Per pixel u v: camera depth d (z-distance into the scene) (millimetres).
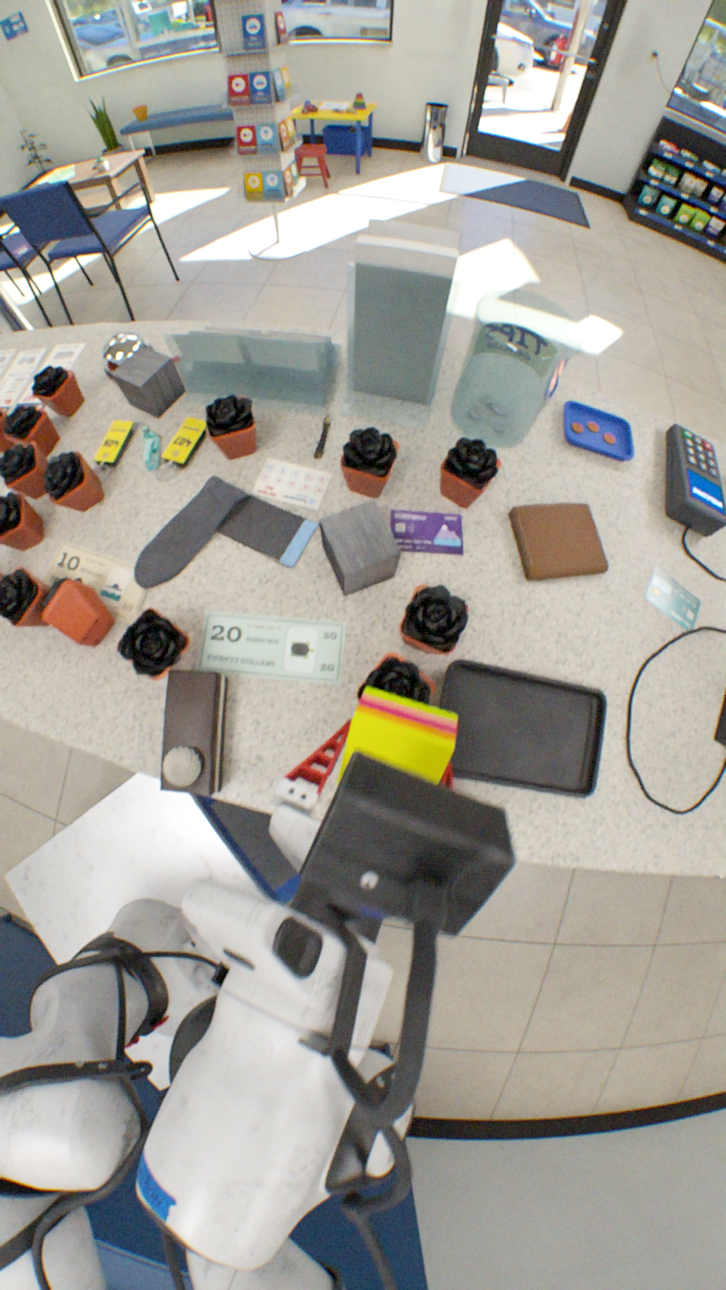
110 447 485
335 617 442
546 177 2314
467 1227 522
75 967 323
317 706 420
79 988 292
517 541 454
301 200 2104
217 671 428
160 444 500
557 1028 1039
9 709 421
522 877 1186
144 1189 89
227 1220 80
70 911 496
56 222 1141
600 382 1659
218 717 394
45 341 571
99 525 473
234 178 2256
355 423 501
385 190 2142
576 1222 487
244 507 470
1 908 1147
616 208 2225
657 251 2059
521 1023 1054
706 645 429
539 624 437
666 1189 518
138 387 451
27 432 446
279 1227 85
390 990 1104
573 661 427
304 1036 144
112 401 523
